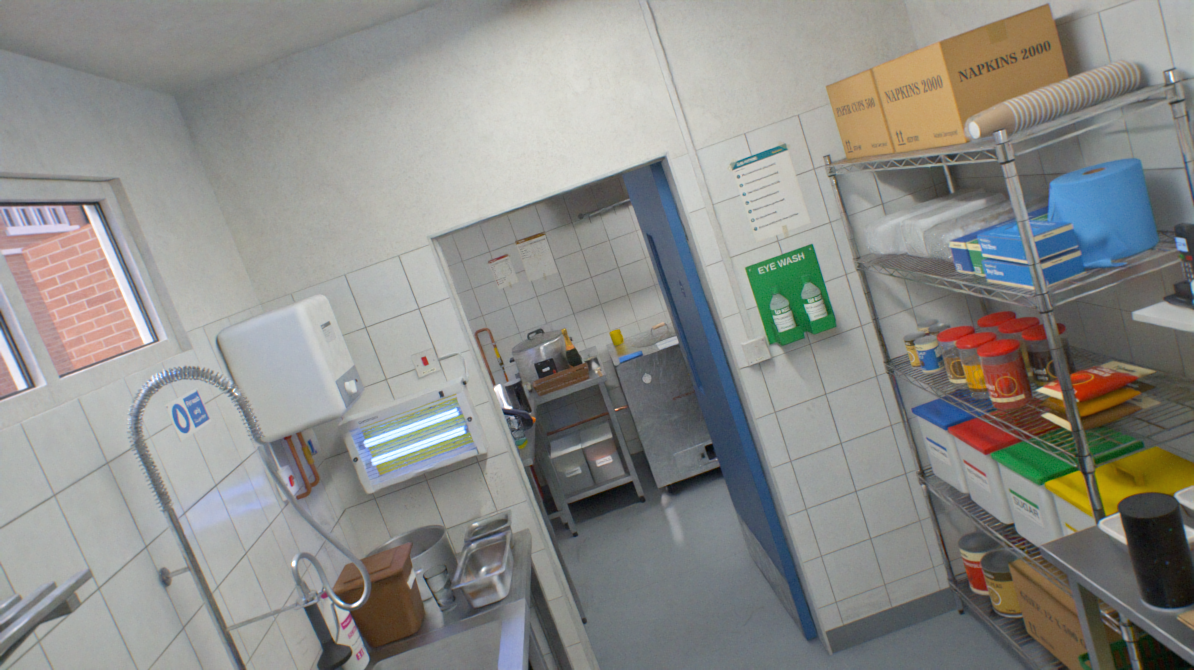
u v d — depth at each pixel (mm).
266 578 2328
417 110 2927
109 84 2431
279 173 2930
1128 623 2035
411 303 3020
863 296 3113
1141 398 2107
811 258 3075
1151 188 2088
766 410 3154
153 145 2580
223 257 2814
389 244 2987
